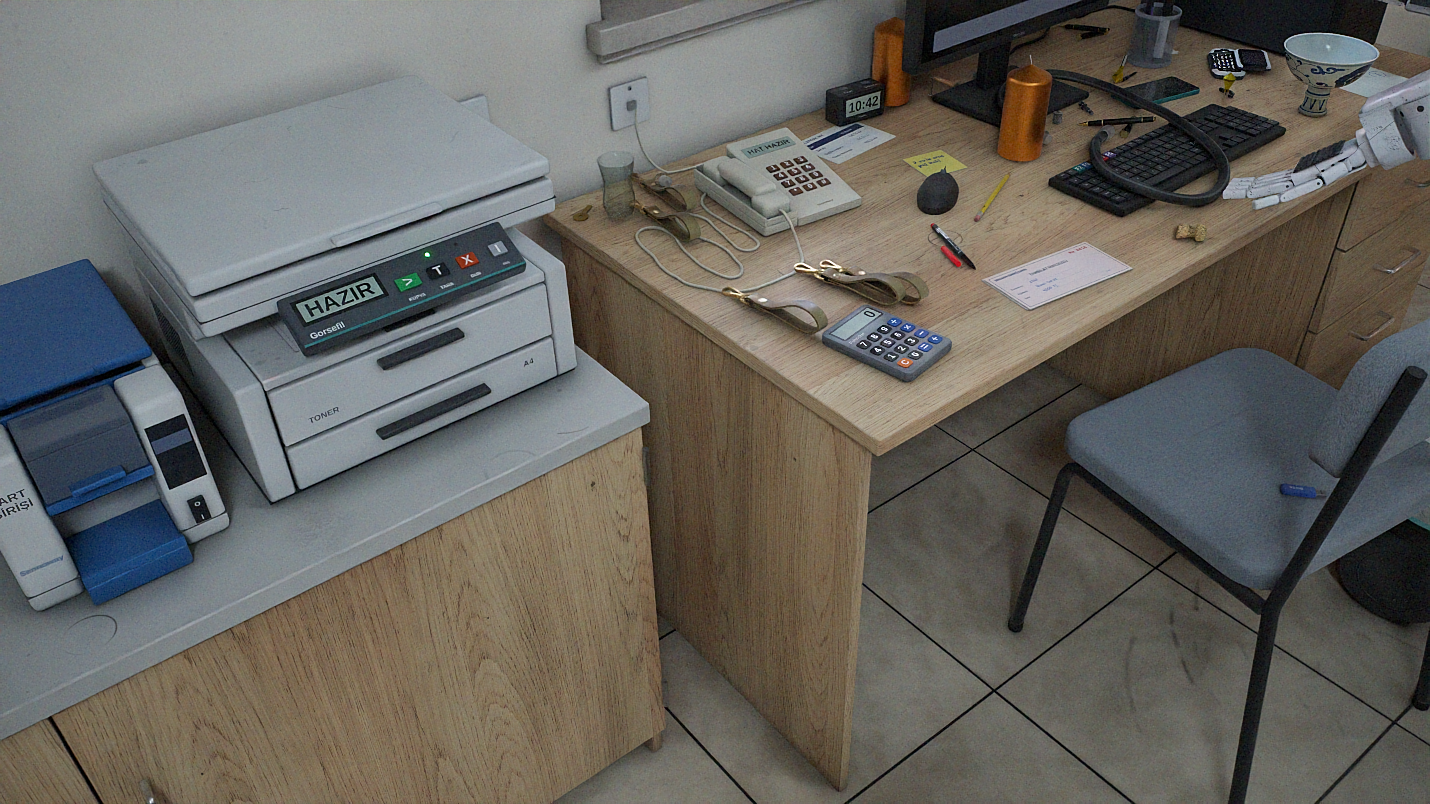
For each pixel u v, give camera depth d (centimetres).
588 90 174.7
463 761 153.1
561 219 175.5
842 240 168.0
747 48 190.4
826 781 180.6
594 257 170.3
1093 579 213.2
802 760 183.7
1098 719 188.4
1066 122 198.5
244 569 120.3
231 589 118.0
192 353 129.6
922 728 188.0
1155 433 175.0
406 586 131.9
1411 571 195.9
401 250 123.4
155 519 122.4
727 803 177.9
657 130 186.6
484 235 127.9
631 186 183.7
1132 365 247.5
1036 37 231.3
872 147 192.5
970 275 159.2
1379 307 225.8
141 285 142.1
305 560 121.1
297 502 128.5
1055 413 253.0
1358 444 134.0
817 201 173.5
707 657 199.5
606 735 171.2
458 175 127.0
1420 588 196.3
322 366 122.2
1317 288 206.8
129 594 117.9
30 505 109.4
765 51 193.1
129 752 118.5
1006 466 239.3
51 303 124.8
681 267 163.1
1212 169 181.1
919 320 150.6
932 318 150.9
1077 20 238.4
